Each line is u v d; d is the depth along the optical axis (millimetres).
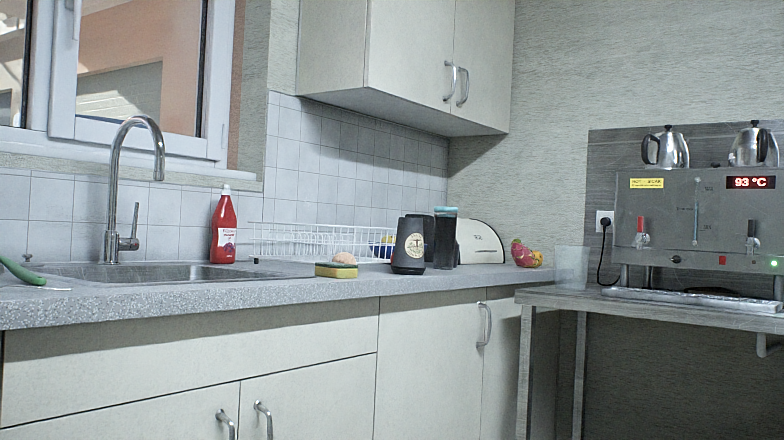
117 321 1029
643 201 2008
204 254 1840
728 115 2219
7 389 899
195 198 1809
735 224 1851
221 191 1800
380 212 2499
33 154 1492
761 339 1724
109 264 1515
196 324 1151
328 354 1439
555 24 2614
